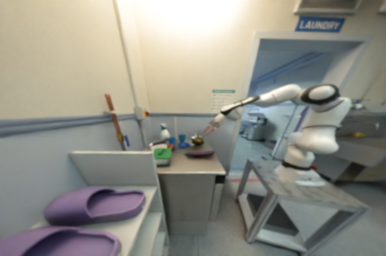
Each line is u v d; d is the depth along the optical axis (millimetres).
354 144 892
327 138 429
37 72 267
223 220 857
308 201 463
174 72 872
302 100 448
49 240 217
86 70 393
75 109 357
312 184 537
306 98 426
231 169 1607
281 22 750
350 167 948
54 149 303
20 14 240
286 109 2438
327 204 447
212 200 562
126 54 613
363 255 656
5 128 218
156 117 1036
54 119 297
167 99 964
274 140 2654
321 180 579
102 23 461
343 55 913
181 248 680
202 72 875
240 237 743
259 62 2127
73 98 350
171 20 734
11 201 231
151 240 377
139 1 692
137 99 729
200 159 596
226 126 1092
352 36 786
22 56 243
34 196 265
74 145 355
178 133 1117
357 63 862
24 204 249
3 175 220
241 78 900
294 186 530
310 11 714
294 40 801
